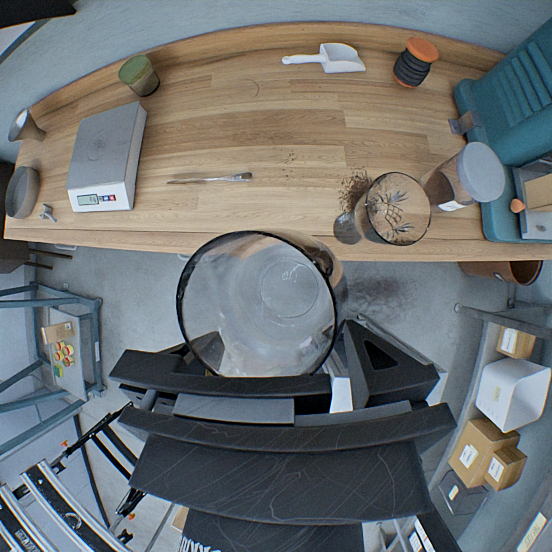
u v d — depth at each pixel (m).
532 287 0.543
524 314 0.477
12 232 0.651
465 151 0.198
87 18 0.334
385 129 0.358
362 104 0.374
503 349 0.473
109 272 1.375
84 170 0.480
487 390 0.456
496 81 0.189
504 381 0.385
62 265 1.519
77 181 0.483
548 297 0.434
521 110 0.157
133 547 1.083
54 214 0.574
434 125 0.325
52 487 0.426
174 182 0.446
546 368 0.280
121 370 0.077
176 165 0.470
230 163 0.437
